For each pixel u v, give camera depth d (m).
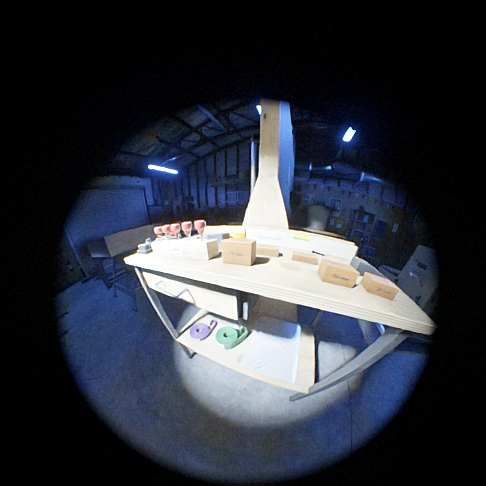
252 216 0.568
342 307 0.133
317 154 2.070
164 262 0.245
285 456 0.305
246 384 0.677
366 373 0.615
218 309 0.296
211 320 0.751
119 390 0.477
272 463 0.281
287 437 0.391
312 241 0.336
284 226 0.539
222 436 0.404
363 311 0.121
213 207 4.007
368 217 2.378
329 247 0.324
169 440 0.334
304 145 2.031
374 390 0.488
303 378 0.465
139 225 3.627
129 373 0.604
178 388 0.608
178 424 0.422
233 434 0.417
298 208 3.243
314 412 0.487
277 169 0.402
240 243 0.194
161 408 0.476
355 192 2.209
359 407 0.434
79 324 0.834
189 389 0.616
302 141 1.969
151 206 3.806
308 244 0.346
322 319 1.174
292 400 0.553
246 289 0.180
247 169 3.071
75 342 0.626
